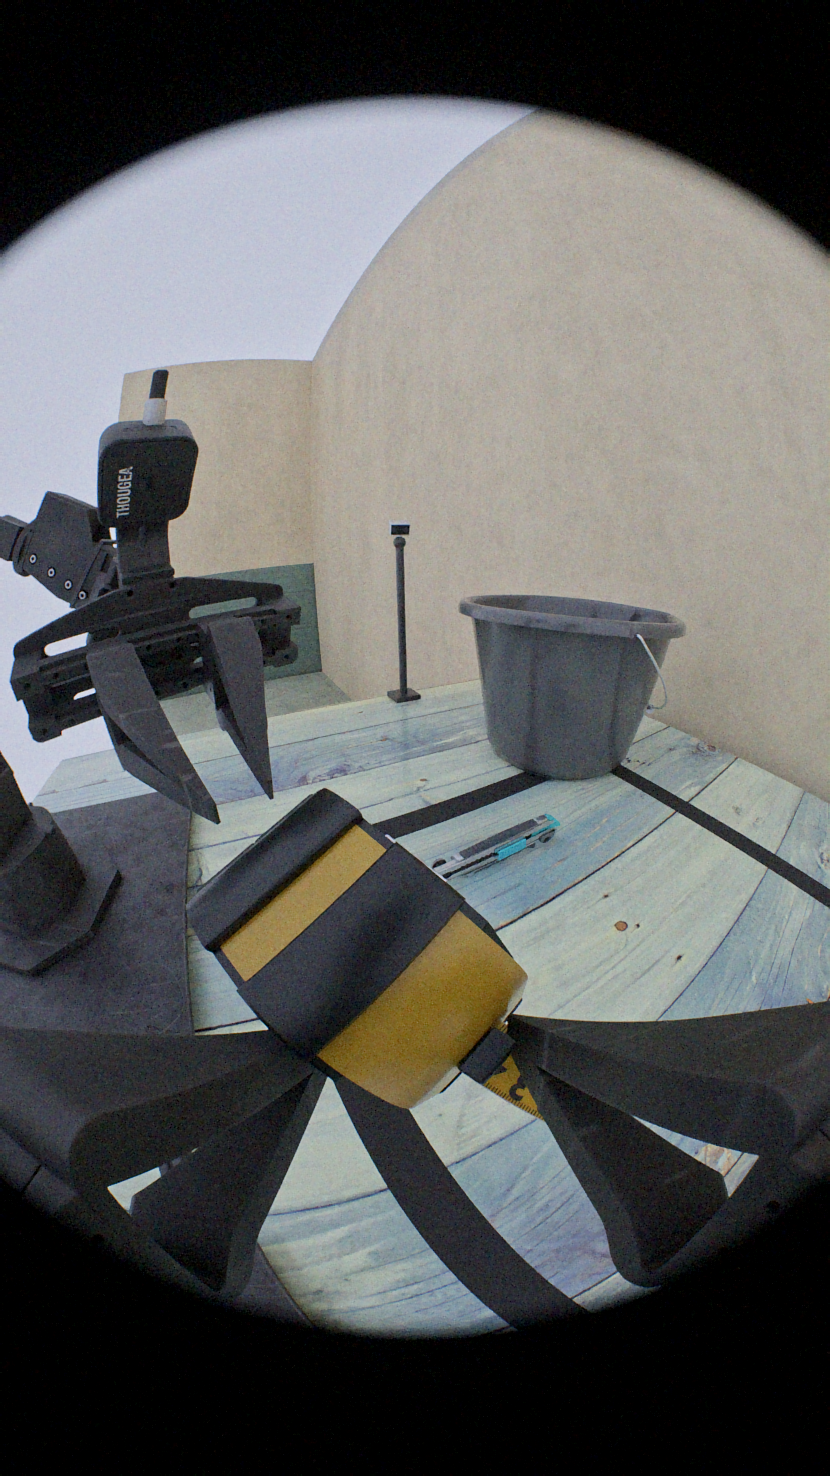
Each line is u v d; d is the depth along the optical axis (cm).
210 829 41.6
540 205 30.8
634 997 20.7
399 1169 10.6
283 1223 5.6
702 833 37.2
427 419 126.5
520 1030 6.1
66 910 21.9
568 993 22.4
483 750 60.8
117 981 18.3
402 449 150.1
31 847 20.2
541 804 46.4
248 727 11.9
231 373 226.9
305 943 5.1
